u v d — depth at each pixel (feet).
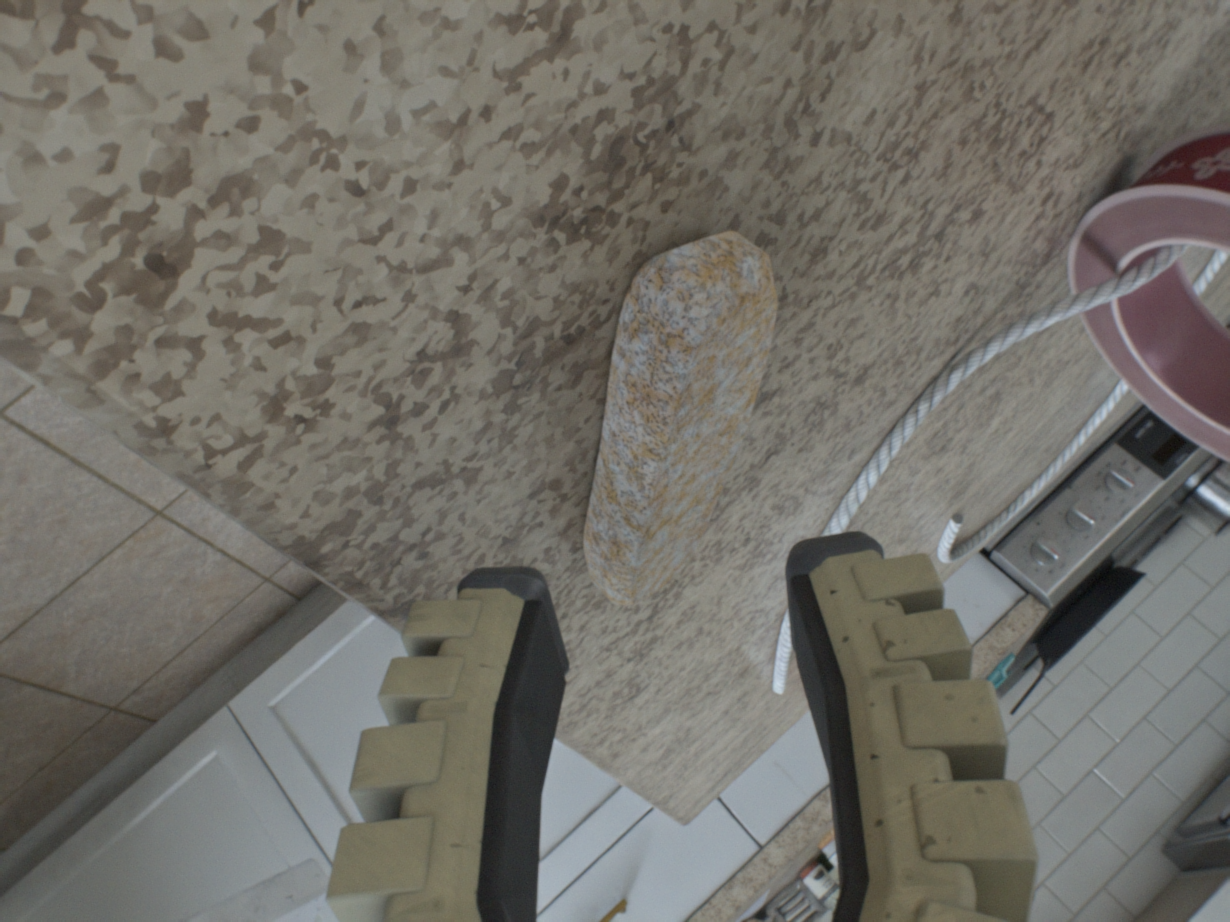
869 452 1.030
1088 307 0.962
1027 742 6.882
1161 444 5.294
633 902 5.024
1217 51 0.903
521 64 0.376
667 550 0.676
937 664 0.426
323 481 0.466
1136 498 5.214
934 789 0.373
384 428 0.469
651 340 0.517
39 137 0.278
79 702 5.564
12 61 0.261
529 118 0.397
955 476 1.391
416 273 0.414
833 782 0.393
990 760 0.390
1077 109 0.774
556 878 5.132
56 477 4.408
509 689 0.452
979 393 1.167
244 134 0.319
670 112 0.452
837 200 0.614
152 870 5.545
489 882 0.381
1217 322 1.045
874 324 0.796
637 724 1.152
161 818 5.650
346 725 5.666
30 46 0.262
